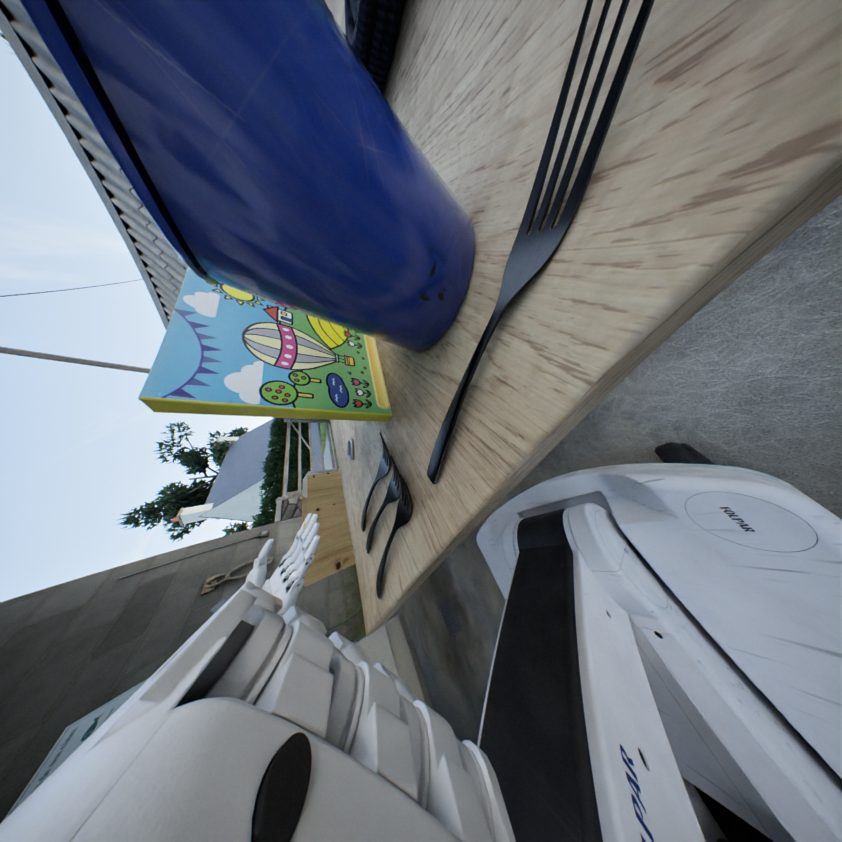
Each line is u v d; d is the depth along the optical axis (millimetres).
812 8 53
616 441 603
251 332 175
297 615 67
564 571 289
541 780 177
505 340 102
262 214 73
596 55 80
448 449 138
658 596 289
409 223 92
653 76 68
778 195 51
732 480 268
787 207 52
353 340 245
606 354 69
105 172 3534
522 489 841
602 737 177
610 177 72
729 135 57
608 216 71
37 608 2109
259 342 174
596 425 641
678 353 522
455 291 120
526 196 96
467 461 123
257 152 66
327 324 233
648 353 76
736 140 56
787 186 51
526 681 221
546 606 266
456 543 152
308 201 74
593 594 267
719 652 286
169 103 59
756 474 298
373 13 208
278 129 66
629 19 74
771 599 250
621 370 74
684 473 305
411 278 104
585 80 72
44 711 1834
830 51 51
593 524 314
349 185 77
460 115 136
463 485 125
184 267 3420
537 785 177
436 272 109
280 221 75
